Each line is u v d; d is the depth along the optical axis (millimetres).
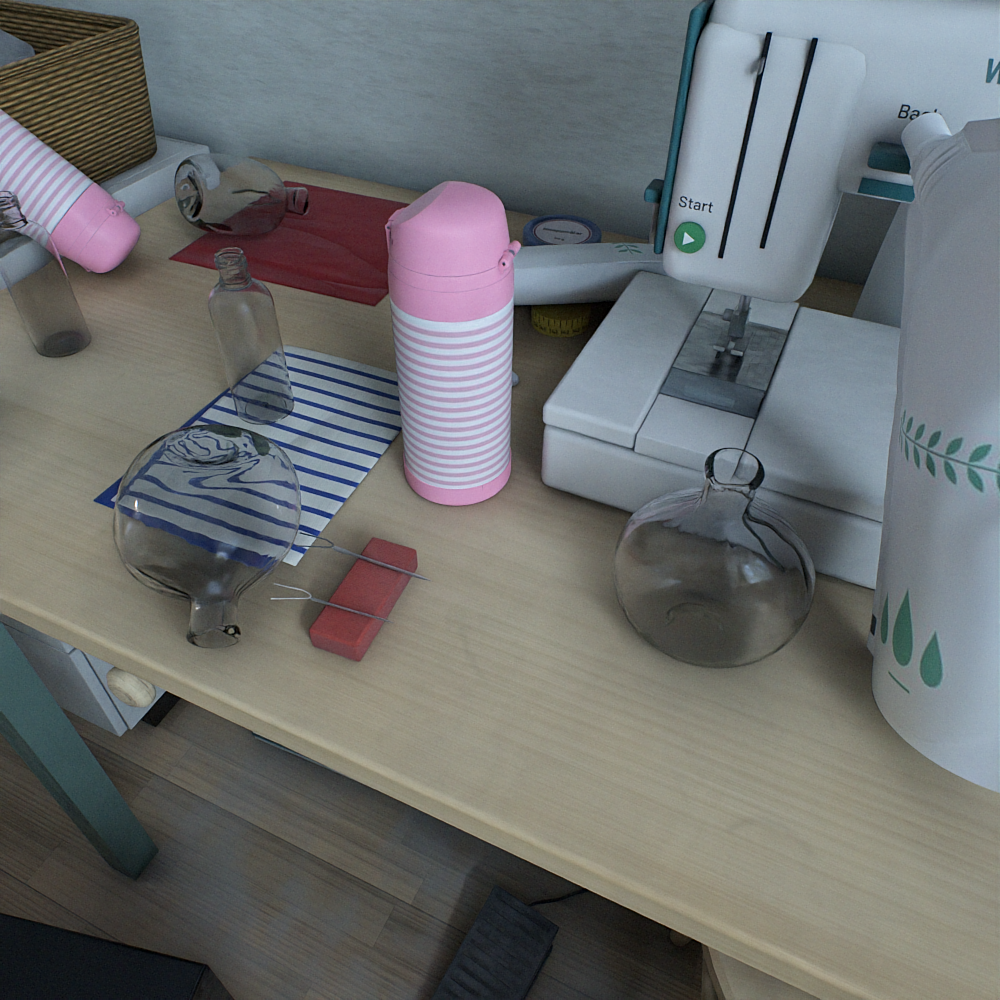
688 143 401
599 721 406
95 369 622
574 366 508
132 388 605
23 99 755
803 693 420
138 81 868
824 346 529
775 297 433
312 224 809
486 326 430
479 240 400
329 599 441
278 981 973
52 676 1094
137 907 1032
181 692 433
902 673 370
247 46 870
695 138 398
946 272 321
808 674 428
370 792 1148
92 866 1068
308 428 571
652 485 482
